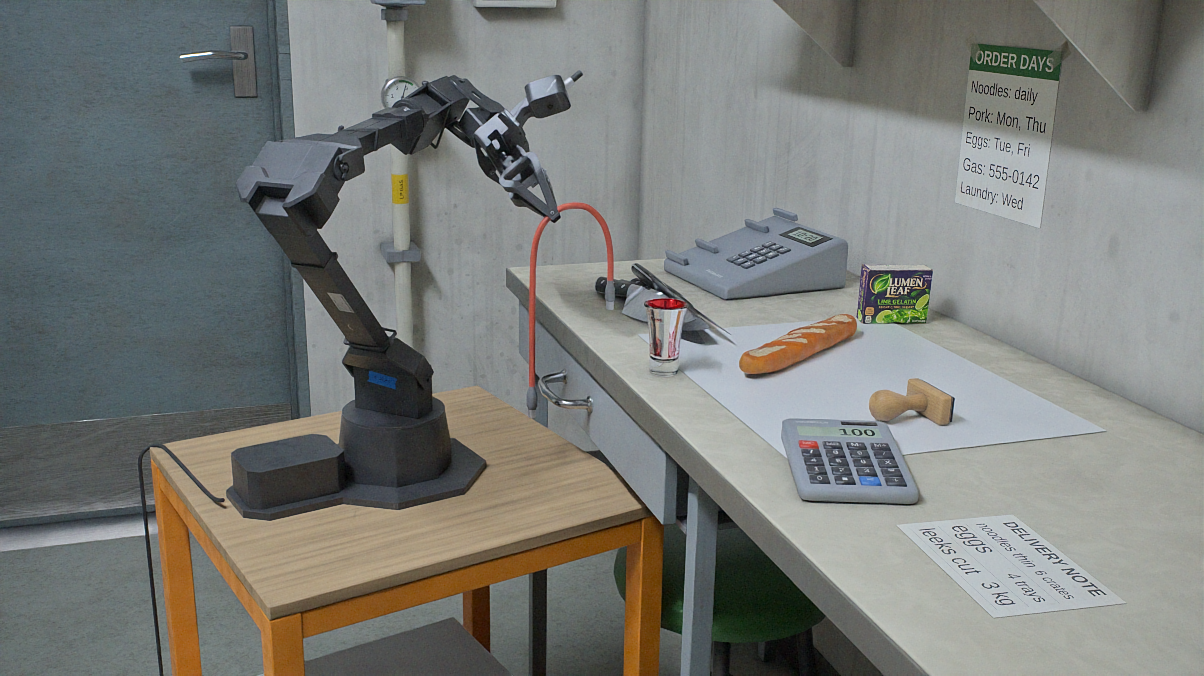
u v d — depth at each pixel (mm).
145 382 2540
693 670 1256
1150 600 847
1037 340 1396
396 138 1316
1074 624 814
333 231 2491
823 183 1861
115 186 2410
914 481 1043
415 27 2424
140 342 2513
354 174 1200
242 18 2393
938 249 1575
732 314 1555
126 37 2339
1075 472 1068
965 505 997
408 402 1392
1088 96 1285
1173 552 920
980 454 1105
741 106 2127
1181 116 1164
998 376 1323
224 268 2522
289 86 2382
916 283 1506
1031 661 768
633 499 1382
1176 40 1163
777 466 1070
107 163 2393
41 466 2523
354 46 2398
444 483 1395
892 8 1638
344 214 2488
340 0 2365
